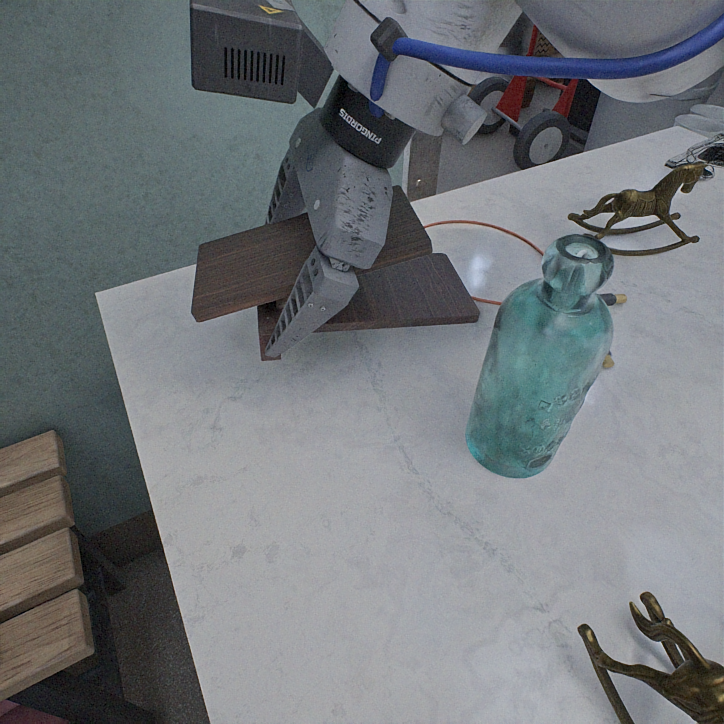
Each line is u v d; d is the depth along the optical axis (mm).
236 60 208
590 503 323
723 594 284
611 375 400
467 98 244
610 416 372
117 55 451
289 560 298
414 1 208
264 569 294
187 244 606
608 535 308
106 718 663
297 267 309
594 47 172
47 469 632
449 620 275
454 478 336
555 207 584
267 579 290
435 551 302
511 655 263
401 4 212
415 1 208
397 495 327
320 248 254
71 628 503
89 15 424
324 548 303
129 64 460
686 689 209
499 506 322
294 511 320
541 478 336
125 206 541
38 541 565
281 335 302
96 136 485
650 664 260
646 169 651
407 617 276
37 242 521
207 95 509
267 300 302
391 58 209
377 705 248
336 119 255
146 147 513
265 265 319
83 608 525
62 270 553
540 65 179
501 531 310
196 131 527
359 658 262
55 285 560
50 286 558
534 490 330
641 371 403
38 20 410
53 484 615
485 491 329
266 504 323
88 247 550
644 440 357
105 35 438
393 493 328
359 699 250
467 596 284
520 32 2346
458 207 584
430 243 296
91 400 688
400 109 235
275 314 327
